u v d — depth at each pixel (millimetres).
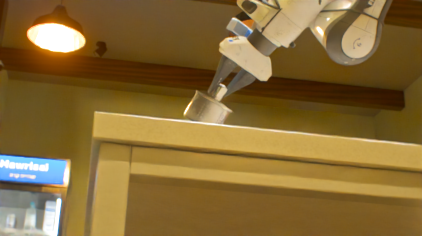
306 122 6245
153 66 5459
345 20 1170
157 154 780
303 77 5618
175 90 5977
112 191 754
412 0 4415
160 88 5948
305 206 1027
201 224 1177
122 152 773
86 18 4818
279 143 804
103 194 751
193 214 1106
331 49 1195
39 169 4580
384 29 4804
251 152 794
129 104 6000
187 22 4817
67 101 5908
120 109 5968
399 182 827
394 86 5719
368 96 5711
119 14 4746
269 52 1276
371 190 816
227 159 795
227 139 793
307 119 6258
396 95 5763
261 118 6178
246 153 795
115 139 767
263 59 1290
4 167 4543
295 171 806
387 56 5199
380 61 5285
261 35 1259
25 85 5893
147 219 1156
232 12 4661
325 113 6314
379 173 826
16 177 4533
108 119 774
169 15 4733
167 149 785
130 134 772
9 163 4559
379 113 6272
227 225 1177
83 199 5619
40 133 5760
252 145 796
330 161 812
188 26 4871
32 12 4766
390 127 5998
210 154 793
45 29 3576
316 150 810
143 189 968
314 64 5379
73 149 5760
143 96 6052
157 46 5187
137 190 975
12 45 5265
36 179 4551
